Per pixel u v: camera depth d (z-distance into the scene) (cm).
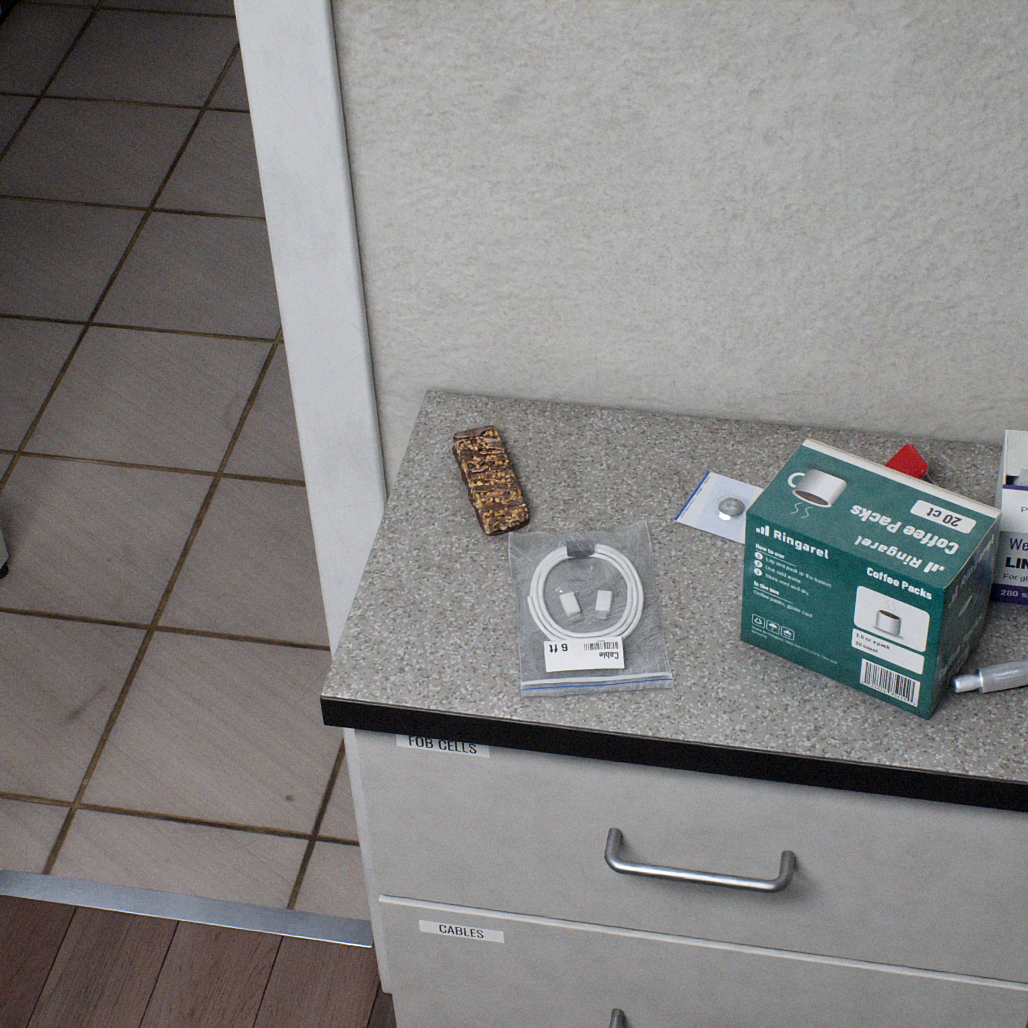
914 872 158.0
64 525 299.4
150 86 380.8
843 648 150.3
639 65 153.4
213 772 265.9
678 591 160.1
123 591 289.5
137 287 338.3
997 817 151.9
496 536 165.2
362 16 155.1
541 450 172.2
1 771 267.4
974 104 150.3
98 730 271.7
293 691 275.1
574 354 173.2
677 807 158.1
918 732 149.3
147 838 258.8
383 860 169.9
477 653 156.4
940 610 142.5
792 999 172.2
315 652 279.9
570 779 158.3
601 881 166.2
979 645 154.9
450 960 177.9
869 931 164.0
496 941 174.6
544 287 169.0
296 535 296.0
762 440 171.9
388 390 179.9
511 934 173.6
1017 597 157.3
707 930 168.0
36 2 403.7
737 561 162.2
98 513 300.9
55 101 378.5
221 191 356.4
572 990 177.4
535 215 164.4
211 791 263.7
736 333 168.5
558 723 151.3
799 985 170.7
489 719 151.9
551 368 174.7
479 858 167.3
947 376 167.3
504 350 174.3
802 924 165.0
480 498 166.6
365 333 174.5
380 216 167.4
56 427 314.6
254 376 321.3
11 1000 242.8
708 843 160.4
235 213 351.7
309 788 263.4
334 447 183.5
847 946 165.9
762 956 168.9
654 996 175.7
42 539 297.5
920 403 169.7
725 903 165.1
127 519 299.7
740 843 159.6
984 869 156.2
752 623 154.3
